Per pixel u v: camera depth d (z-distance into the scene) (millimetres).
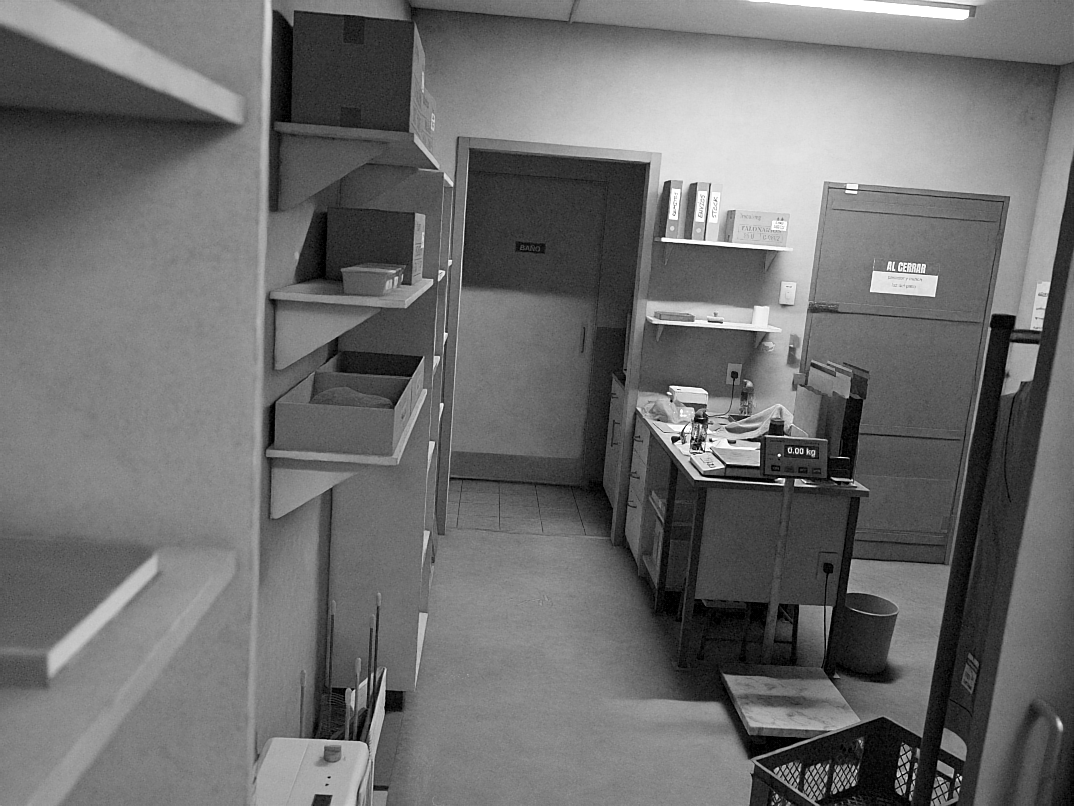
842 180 4859
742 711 3226
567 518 5615
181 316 646
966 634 1803
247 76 618
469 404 6204
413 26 1992
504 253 6026
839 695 3396
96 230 633
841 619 3724
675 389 4853
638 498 4800
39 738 423
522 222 5994
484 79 4693
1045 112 4835
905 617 4459
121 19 609
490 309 6091
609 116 4751
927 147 4844
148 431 660
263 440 2080
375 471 3093
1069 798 1192
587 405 6212
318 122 2018
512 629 3983
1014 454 1675
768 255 4868
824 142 4819
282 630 2440
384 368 2990
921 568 5197
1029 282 4943
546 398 6217
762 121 4786
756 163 4825
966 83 4792
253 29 613
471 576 4555
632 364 4987
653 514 4668
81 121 620
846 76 4761
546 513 5683
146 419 659
